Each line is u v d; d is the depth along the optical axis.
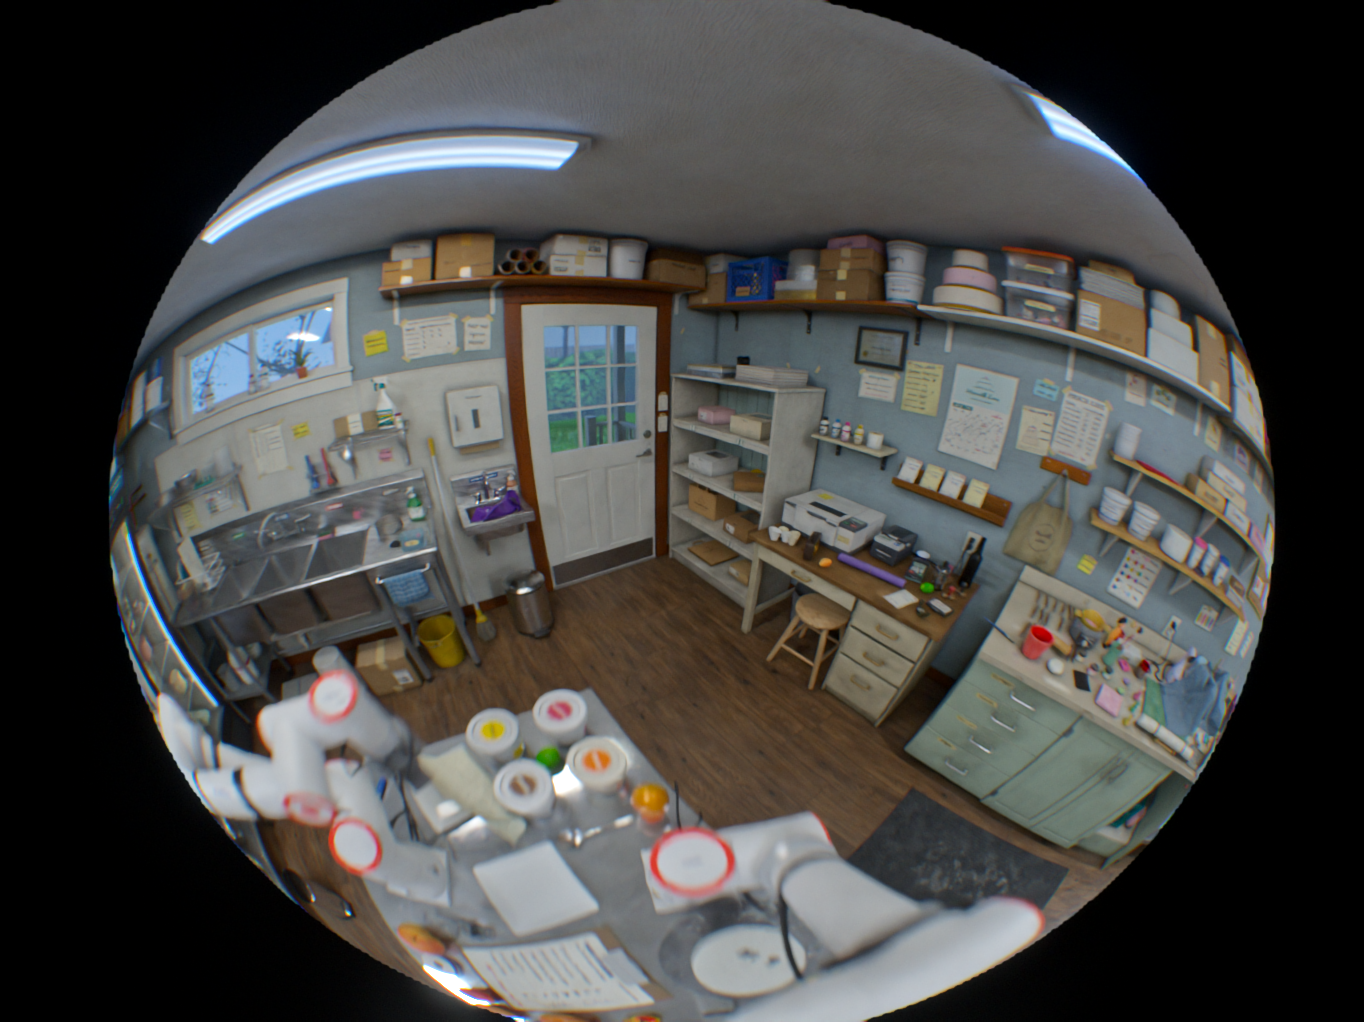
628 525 2.864
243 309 0.764
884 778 1.360
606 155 0.749
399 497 1.751
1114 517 0.910
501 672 1.917
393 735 0.384
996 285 1.126
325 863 0.504
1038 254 0.763
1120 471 0.937
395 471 1.724
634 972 0.249
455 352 1.674
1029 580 1.369
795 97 0.406
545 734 0.773
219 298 0.564
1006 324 1.046
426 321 1.504
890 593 1.548
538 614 2.170
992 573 1.541
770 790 1.364
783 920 0.243
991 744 1.030
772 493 2.126
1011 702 0.967
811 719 1.729
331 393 1.340
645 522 2.943
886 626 1.481
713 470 2.516
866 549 1.901
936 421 1.605
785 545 1.922
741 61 0.283
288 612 1.137
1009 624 1.144
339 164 0.293
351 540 1.596
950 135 0.382
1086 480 1.075
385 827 0.345
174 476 0.721
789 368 2.206
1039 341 1.079
